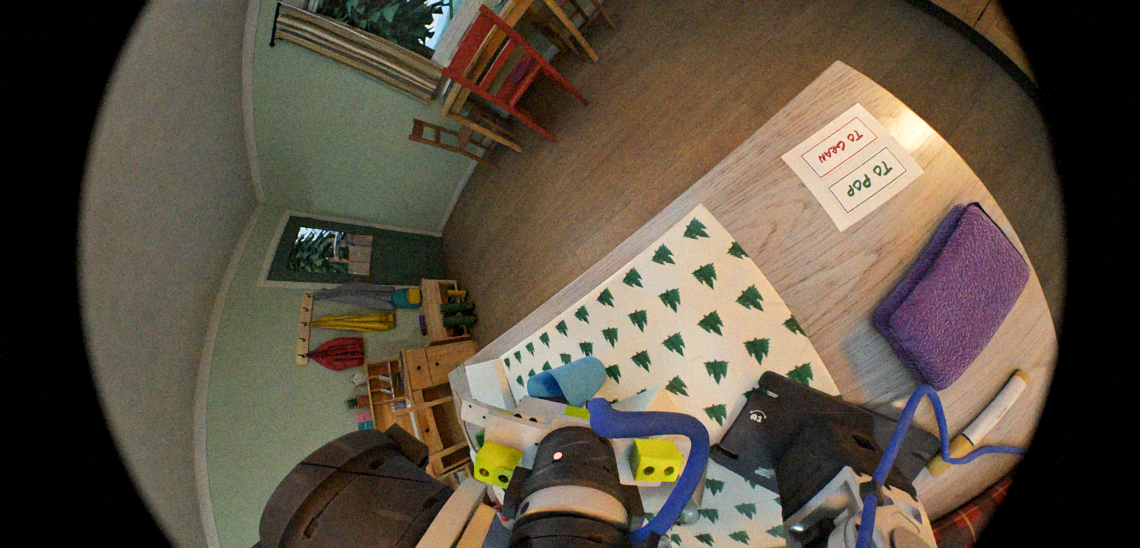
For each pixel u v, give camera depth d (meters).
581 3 1.286
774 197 0.164
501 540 0.367
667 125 0.935
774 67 0.583
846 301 0.113
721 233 0.198
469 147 2.144
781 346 0.147
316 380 0.998
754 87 0.655
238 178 0.718
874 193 0.097
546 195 1.467
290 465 0.521
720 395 0.176
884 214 0.092
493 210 1.949
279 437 0.570
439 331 1.843
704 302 0.203
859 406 0.086
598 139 1.214
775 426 0.128
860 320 0.102
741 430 0.147
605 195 1.148
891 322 0.073
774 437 0.125
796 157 0.147
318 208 1.626
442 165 2.158
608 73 1.207
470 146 2.140
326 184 1.514
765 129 0.167
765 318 0.161
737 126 0.718
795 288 0.146
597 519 0.055
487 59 1.024
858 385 0.092
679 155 0.892
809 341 0.131
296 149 1.091
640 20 1.056
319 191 1.511
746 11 0.617
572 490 0.065
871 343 0.092
